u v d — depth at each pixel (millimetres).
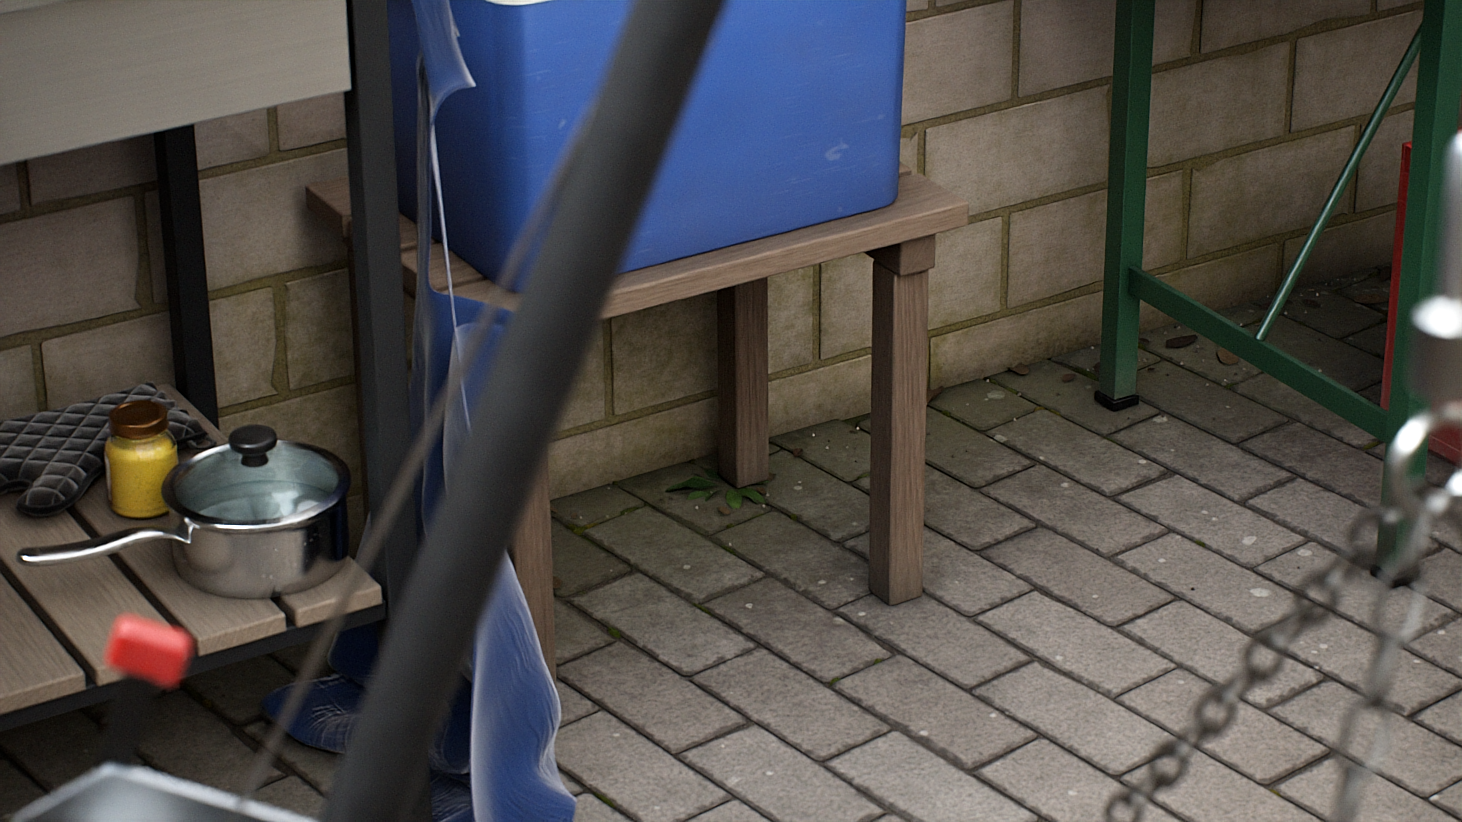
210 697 3237
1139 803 1283
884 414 3294
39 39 2537
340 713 3189
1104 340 3739
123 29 2570
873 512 3358
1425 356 1059
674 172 3045
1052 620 3352
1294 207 3987
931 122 3660
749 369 3545
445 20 2713
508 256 3011
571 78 2948
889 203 3192
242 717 3204
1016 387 3811
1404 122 4027
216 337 3298
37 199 3143
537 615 3149
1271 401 3775
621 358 3562
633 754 3141
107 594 2886
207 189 3231
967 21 3628
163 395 3166
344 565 2927
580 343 1049
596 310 1045
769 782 3097
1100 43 3736
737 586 3422
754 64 3043
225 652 2844
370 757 1112
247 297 3299
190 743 3165
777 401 3693
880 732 3174
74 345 3221
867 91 3122
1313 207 4003
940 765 3120
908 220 3172
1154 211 3874
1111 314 3715
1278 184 3959
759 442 3590
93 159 3157
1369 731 3166
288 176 3271
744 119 3062
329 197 3224
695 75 1014
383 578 2903
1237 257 3970
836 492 3592
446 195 3083
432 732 1113
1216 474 3622
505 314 2920
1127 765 3117
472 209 3041
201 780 3108
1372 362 3859
